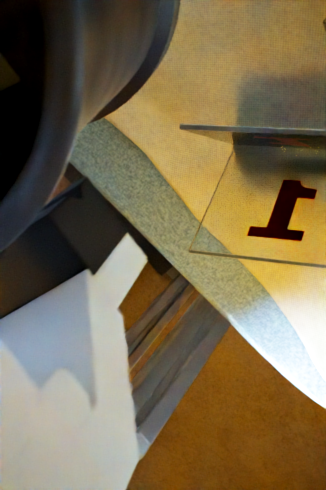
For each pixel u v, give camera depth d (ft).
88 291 0.294
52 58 0.233
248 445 5.624
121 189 1.648
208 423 5.689
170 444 5.936
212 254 1.312
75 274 0.307
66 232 0.303
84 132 1.624
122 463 0.256
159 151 1.565
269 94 1.425
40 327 0.302
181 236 1.638
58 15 0.227
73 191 0.331
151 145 1.566
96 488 0.202
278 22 1.358
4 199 0.256
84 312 0.289
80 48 0.233
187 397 5.663
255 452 5.626
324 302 1.564
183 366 2.333
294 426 5.381
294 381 1.687
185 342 2.398
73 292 0.300
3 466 0.176
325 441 5.329
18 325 0.313
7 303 0.321
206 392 5.570
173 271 4.631
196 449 5.849
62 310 0.298
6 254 0.311
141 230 1.680
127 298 5.493
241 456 5.697
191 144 1.533
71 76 0.234
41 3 0.228
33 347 0.298
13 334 0.312
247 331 1.674
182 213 1.613
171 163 1.563
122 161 1.617
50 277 0.310
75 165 1.678
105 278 0.310
